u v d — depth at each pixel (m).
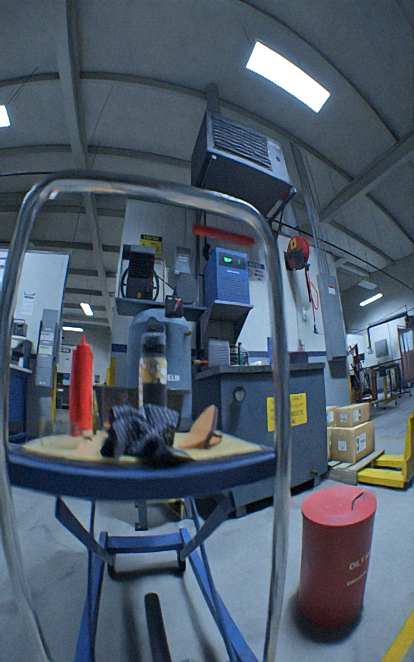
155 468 0.287
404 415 2.882
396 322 7.618
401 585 0.361
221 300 1.878
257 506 1.441
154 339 0.528
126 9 1.623
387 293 8.150
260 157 2.129
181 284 1.691
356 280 9.818
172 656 0.352
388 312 8.076
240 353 2.076
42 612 0.339
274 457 0.305
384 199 4.644
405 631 0.189
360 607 0.378
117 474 0.256
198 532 0.494
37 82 1.994
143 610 0.530
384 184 4.134
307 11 1.606
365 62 1.938
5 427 0.177
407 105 2.184
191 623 0.496
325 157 4.014
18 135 2.778
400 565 0.452
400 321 7.410
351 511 0.494
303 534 0.585
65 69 1.831
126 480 0.255
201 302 2.260
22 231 0.219
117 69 2.436
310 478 1.548
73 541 0.835
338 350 2.703
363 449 1.562
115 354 1.849
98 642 0.334
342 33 1.702
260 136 2.250
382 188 4.286
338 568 0.432
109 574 0.650
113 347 1.855
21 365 2.246
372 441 1.622
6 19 0.936
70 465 0.242
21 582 0.126
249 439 1.449
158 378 0.509
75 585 0.546
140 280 1.602
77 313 10.869
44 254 2.844
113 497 0.243
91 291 8.667
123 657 0.311
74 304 10.075
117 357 1.850
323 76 2.428
